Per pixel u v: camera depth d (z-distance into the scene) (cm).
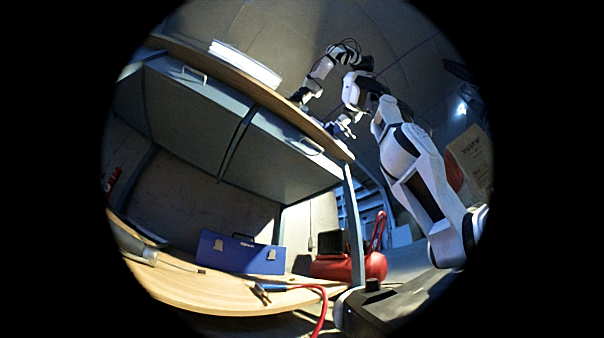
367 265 47.3
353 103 70.7
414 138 22.9
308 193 77.6
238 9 88.1
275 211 102.5
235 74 36.7
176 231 45.2
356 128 284.5
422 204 23.5
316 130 57.3
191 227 53.5
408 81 164.7
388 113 39.2
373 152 343.5
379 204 516.7
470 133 91.7
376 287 19.2
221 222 69.0
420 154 23.0
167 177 54.9
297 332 16.6
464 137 107.4
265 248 55.4
